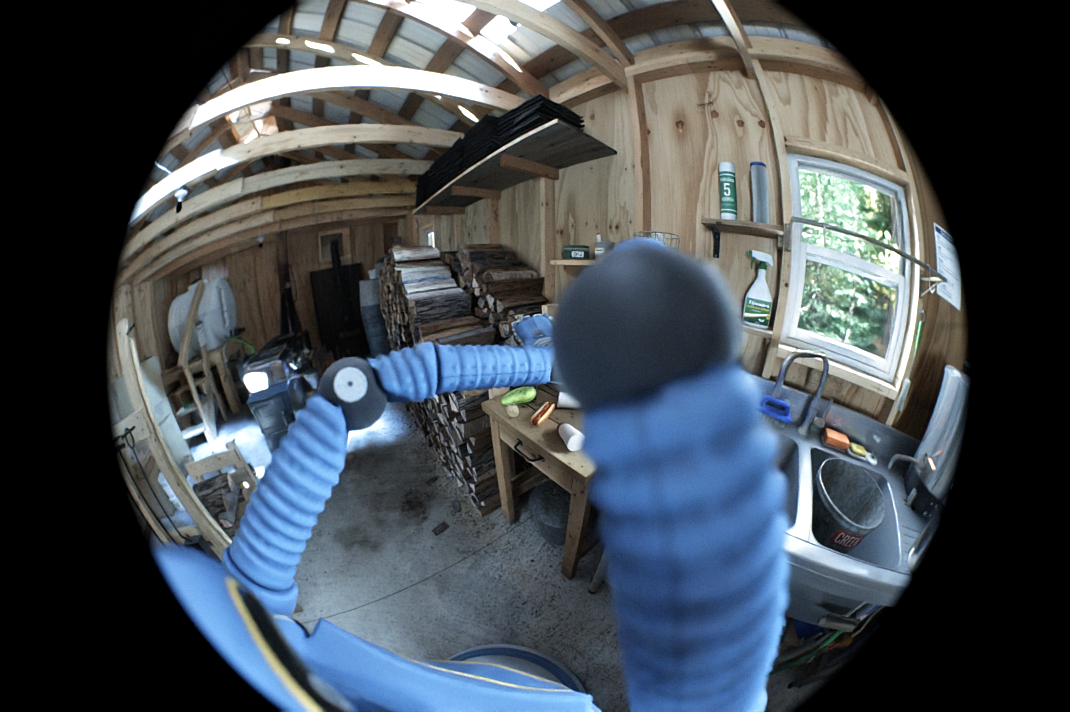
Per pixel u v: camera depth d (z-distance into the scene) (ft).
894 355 0.964
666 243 3.244
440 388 1.288
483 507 4.380
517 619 2.558
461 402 3.505
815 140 0.944
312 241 9.621
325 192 5.483
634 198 3.364
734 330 0.309
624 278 0.327
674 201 2.928
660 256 0.330
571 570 3.034
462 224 7.312
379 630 1.953
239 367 4.425
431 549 3.611
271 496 0.558
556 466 2.435
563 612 2.664
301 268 9.648
